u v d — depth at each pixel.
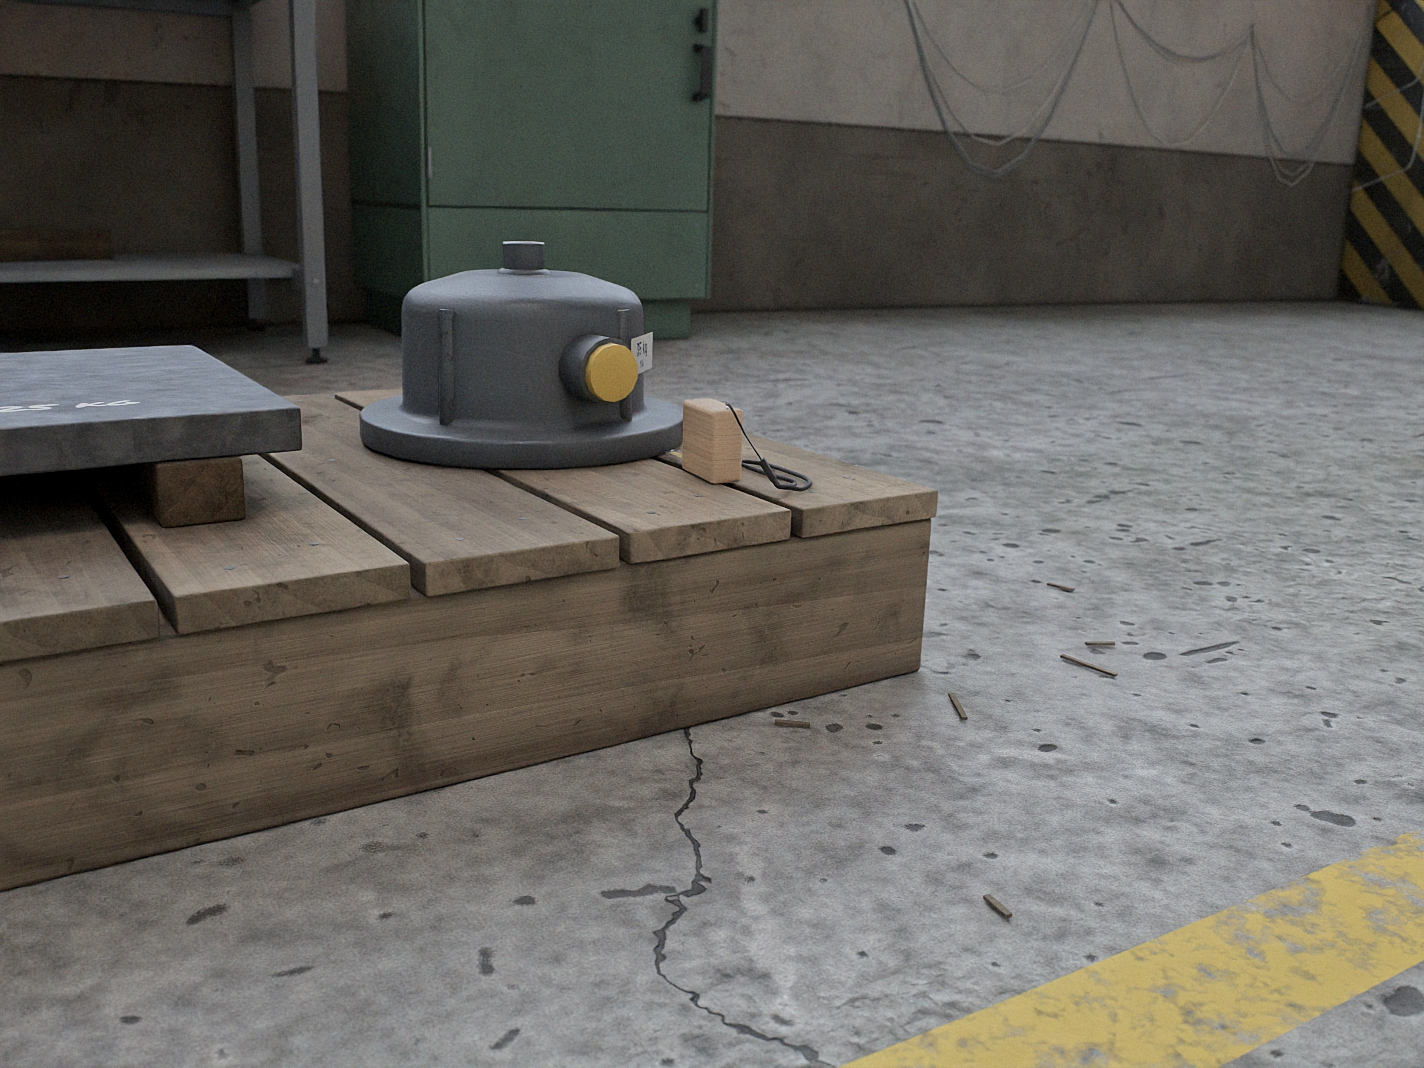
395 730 0.718
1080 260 4.393
